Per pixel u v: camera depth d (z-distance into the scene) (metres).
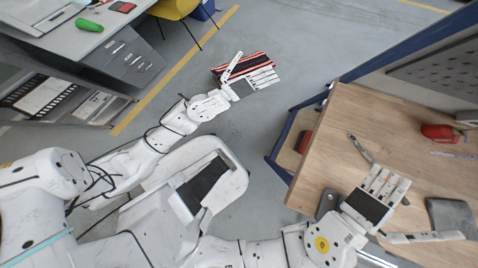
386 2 2.307
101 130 1.418
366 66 0.585
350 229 0.343
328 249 0.331
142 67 1.408
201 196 0.610
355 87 0.740
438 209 0.545
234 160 1.035
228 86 0.490
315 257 0.332
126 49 1.176
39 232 0.177
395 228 0.526
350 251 0.347
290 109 1.495
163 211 0.383
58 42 0.936
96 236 1.124
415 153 0.628
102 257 0.206
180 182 0.565
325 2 2.252
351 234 0.332
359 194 0.407
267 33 1.969
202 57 1.783
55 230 0.188
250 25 2.012
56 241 0.181
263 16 2.087
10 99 0.986
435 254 0.503
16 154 1.313
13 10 0.815
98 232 1.133
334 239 0.339
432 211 0.544
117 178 0.433
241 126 1.484
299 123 1.296
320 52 1.881
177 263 0.370
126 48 1.171
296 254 0.362
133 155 0.450
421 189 0.577
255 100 1.597
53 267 0.166
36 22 0.890
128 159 0.454
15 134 1.376
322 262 0.321
